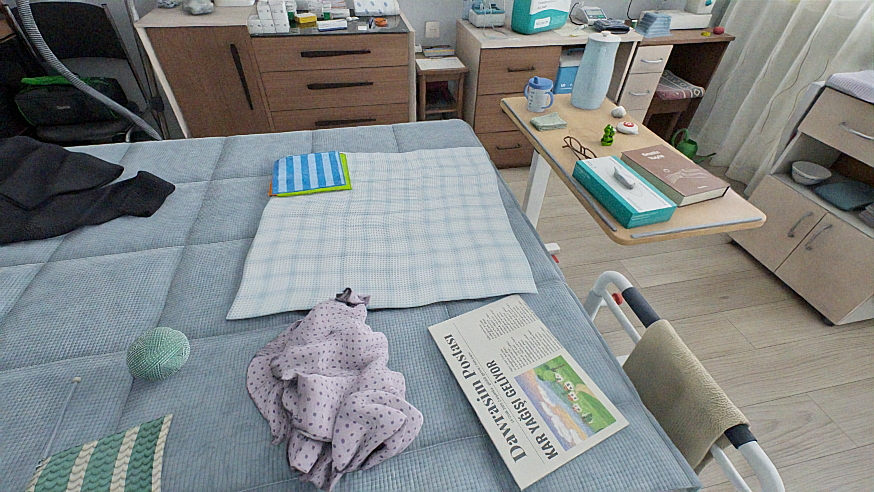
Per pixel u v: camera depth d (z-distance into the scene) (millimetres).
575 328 733
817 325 1695
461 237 913
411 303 757
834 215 1600
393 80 2006
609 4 2480
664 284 1853
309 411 540
